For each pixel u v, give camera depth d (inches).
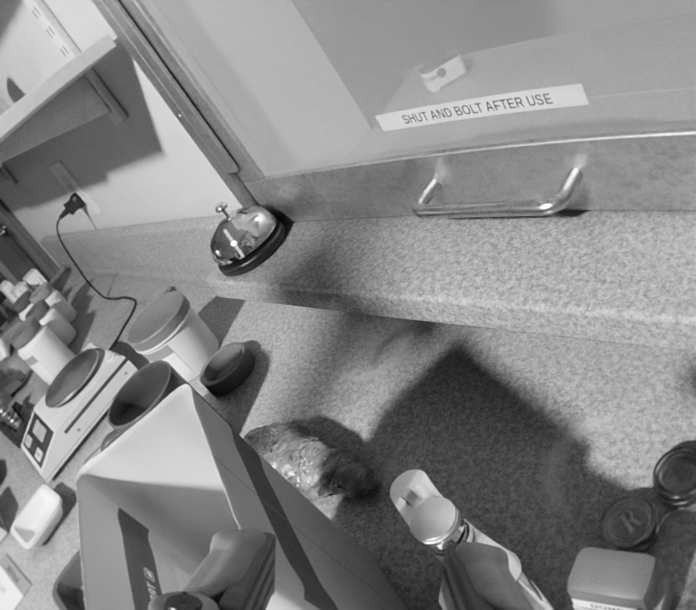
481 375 18.53
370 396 20.50
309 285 19.97
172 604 3.37
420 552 14.88
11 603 21.58
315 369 23.27
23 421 33.71
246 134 23.60
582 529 12.95
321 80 25.71
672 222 13.13
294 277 20.94
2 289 52.27
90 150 34.13
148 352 26.56
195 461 12.43
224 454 10.28
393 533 15.79
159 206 34.18
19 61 30.64
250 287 22.63
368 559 14.65
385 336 22.53
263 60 23.59
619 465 13.65
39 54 28.49
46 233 57.53
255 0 23.00
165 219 35.11
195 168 28.13
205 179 28.39
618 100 18.56
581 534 12.86
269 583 4.62
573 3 68.90
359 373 21.72
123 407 21.86
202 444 12.37
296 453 17.72
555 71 22.78
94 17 22.92
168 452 12.10
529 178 15.54
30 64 30.07
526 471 15.08
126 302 40.49
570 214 15.49
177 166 29.05
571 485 14.02
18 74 32.12
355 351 22.81
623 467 13.54
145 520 12.46
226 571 4.02
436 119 16.17
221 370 26.88
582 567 9.92
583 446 14.67
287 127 24.71
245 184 24.39
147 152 29.82
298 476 17.37
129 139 29.90
